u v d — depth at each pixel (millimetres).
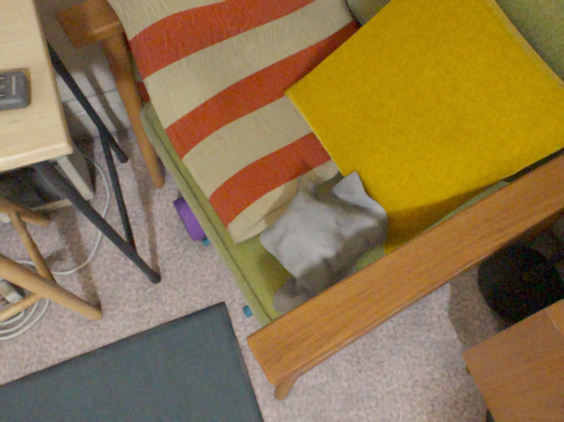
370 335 1232
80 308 1159
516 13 820
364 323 673
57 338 1216
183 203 1244
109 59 945
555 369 783
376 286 694
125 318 1237
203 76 942
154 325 1231
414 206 827
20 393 1165
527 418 911
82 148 1423
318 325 667
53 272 1273
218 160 938
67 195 816
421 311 1259
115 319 1236
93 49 1203
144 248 1309
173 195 1371
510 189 770
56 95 628
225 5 893
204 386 1175
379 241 834
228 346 1211
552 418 836
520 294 1256
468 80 775
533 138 754
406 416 1163
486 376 1008
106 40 901
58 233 1321
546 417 852
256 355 649
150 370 1187
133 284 1271
